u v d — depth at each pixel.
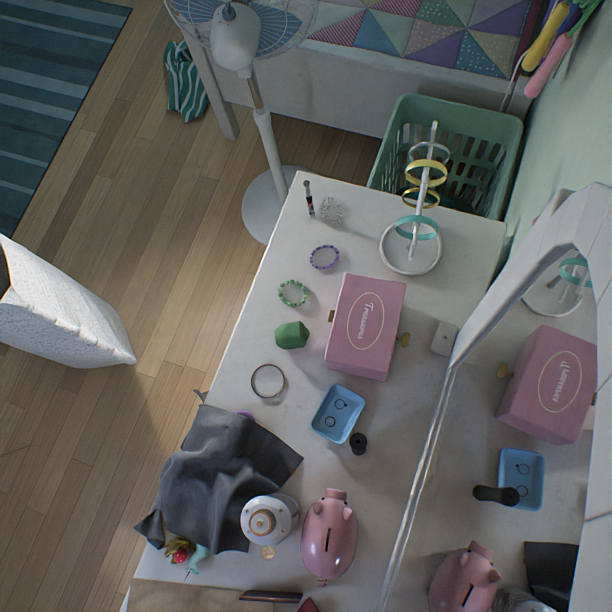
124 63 2.343
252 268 1.995
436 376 1.014
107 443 1.871
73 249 2.108
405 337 1.019
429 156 0.871
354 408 1.010
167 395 1.894
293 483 0.990
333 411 1.013
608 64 0.714
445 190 1.819
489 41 1.555
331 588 0.932
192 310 1.975
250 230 2.021
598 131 0.650
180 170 2.153
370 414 1.008
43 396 1.949
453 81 1.454
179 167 2.158
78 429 1.898
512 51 1.532
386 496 0.964
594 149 0.642
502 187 1.374
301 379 1.043
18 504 1.847
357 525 0.889
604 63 0.741
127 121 2.252
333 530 0.860
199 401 1.874
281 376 1.049
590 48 0.889
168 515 0.980
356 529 0.883
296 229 1.136
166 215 2.102
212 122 2.200
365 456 0.988
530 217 0.963
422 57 1.563
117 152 2.214
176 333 1.957
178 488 0.995
